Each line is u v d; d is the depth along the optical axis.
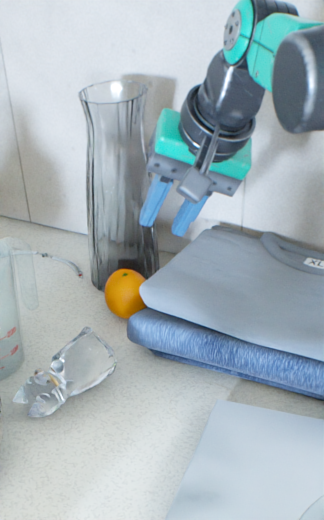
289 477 0.521
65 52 0.715
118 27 0.667
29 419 0.618
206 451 0.549
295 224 0.700
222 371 0.630
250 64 0.428
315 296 0.621
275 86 0.387
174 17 0.632
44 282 0.789
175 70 0.664
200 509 0.506
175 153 0.518
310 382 0.577
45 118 0.781
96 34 0.684
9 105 0.798
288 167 0.665
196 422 0.595
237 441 0.554
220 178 0.536
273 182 0.683
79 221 0.853
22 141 0.821
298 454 0.538
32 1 0.698
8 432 0.608
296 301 0.618
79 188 0.820
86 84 0.726
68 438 0.595
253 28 0.424
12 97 0.787
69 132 0.776
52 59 0.728
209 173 0.532
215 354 0.610
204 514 0.502
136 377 0.648
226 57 0.451
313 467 0.526
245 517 0.497
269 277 0.650
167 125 0.513
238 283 0.644
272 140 0.657
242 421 0.571
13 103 0.792
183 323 0.628
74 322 0.724
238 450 0.547
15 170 0.856
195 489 0.521
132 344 0.687
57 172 0.822
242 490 0.516
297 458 0.535
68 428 0.604
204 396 0.619
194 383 0.634
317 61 0.348
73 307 0.746
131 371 0.655
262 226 0.721
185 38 0.639
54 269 0.809
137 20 0.653
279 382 0.597
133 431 0.594
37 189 0.856
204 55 0.640
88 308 0.741
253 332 0.586
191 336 0.615
